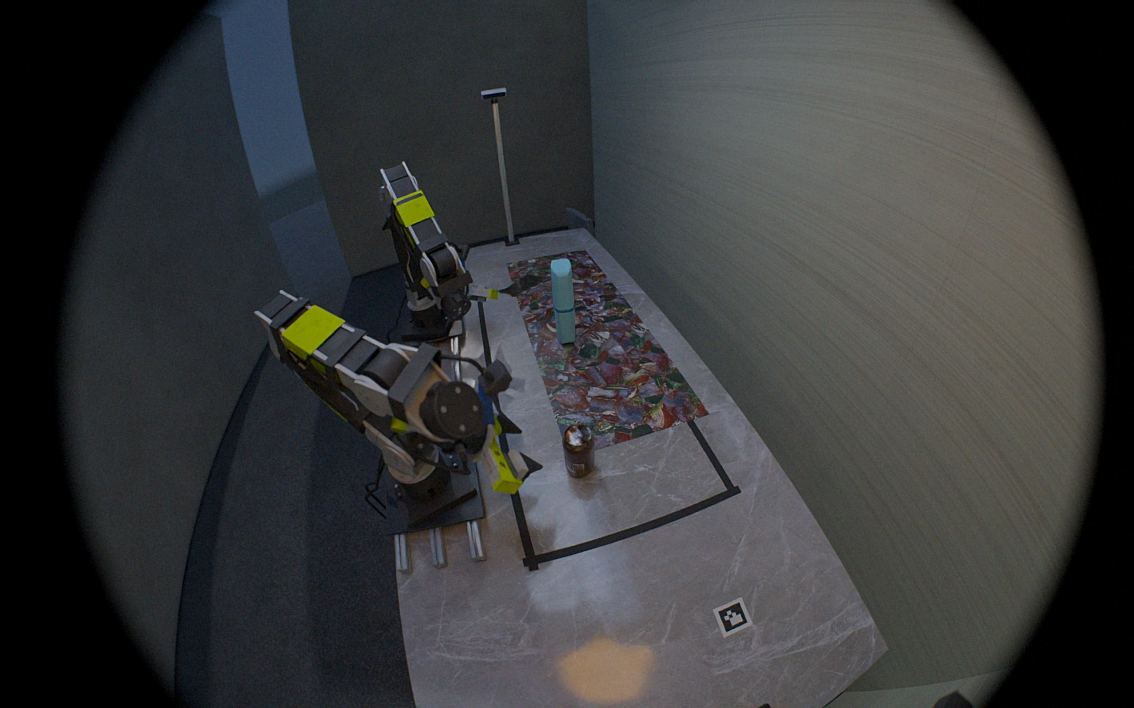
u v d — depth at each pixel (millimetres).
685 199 1223
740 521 531
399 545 498
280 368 2126
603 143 1779
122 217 620
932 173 338
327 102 1901
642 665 374
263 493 1332
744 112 752
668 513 558
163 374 1076
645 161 1410
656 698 332
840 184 568
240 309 2001
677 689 339
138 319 865
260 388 1964
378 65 1870
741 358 1168
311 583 1033
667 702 325
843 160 531
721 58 715
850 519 732
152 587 562
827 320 744
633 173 1562
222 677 541
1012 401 275
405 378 337
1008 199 206
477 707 323
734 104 772
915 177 378
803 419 906
